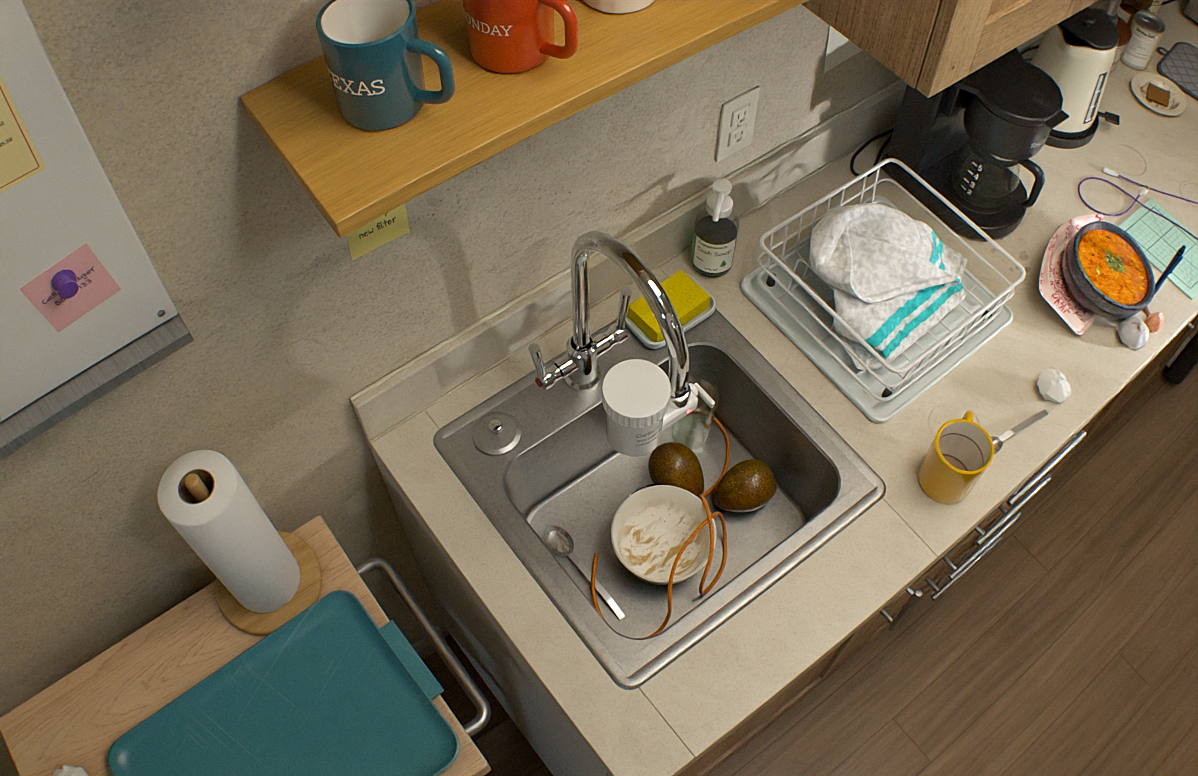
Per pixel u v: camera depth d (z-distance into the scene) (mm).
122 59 763
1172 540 2255
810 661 1218
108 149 816
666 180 1430
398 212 1123
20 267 820
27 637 1203
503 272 1339
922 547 1299
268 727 1201
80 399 928
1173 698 2042
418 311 1280
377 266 1167
